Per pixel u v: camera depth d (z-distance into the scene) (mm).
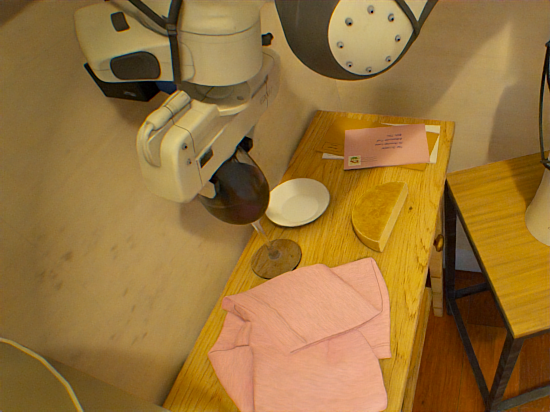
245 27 323
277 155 749
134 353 475
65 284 386
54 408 287
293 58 769
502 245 794
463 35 852
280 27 713
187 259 545
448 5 808
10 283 340
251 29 330
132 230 454
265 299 529
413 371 1160
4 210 331
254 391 470
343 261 632
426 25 845
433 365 1348
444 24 839
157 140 328
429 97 984
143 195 464
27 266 352
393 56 302
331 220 681
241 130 434
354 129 813
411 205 700
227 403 507
